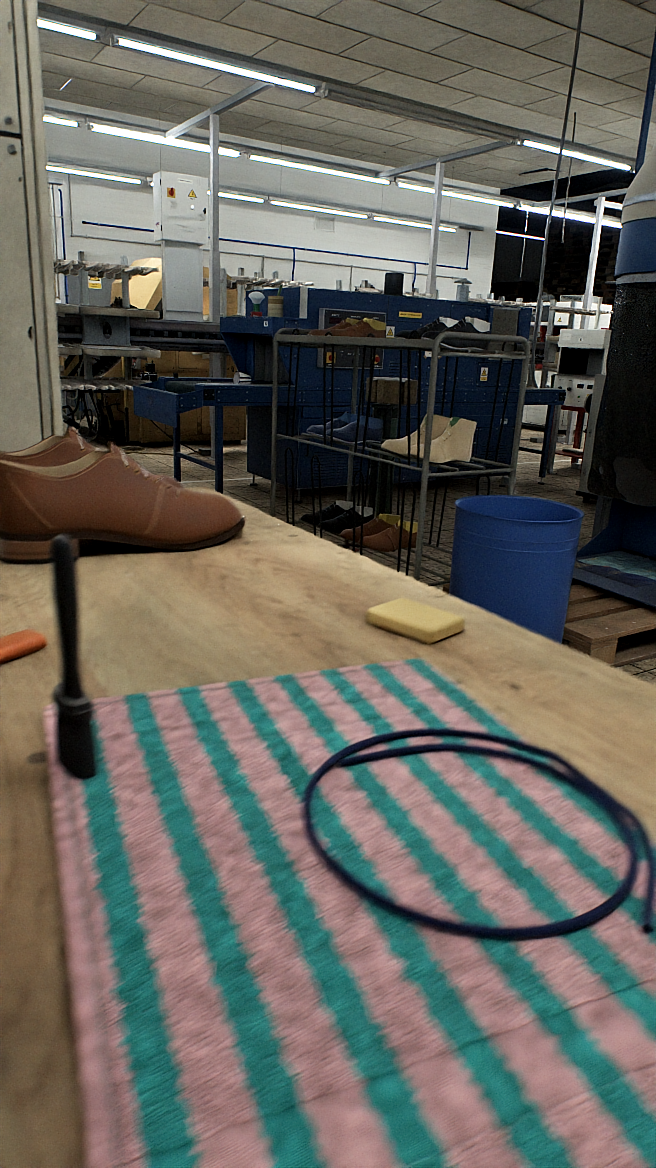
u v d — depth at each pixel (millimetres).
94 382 5986
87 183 9354
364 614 680
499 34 6492
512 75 7440
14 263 1055
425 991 278
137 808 377
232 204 10369
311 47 6980
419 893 328
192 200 6227
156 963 285
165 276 6333
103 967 282
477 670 573
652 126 8834
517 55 6934
